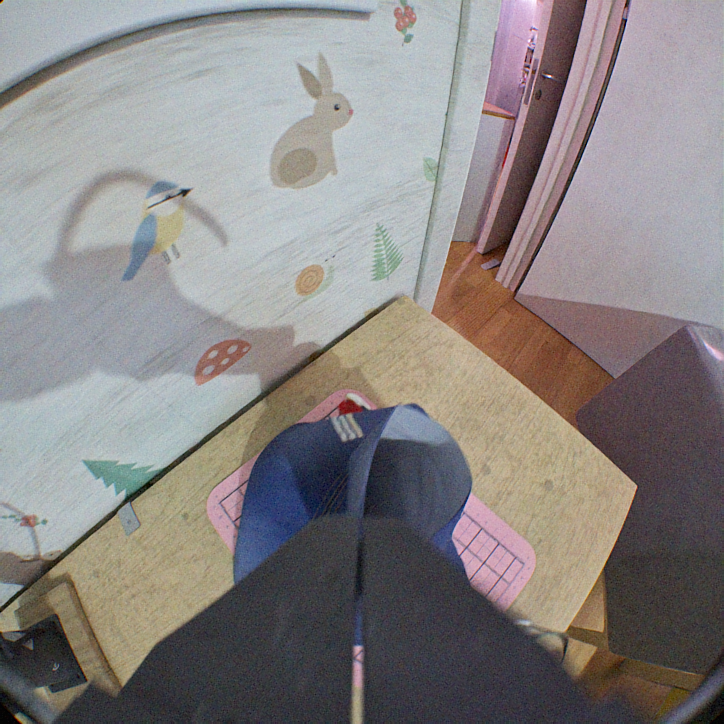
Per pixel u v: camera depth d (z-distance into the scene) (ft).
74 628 0.427
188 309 0.659
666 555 0.966
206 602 0.644
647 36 0.893
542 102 2.808
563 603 0.635
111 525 0.733
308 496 0.785
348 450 0.698
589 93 1.880
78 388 0.505
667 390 1.268
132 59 0.225
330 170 0.697
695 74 0.794
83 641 0.409
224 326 0.788
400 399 1.088
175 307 0.625
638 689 1.034
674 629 0.639
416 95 0.680
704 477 0.875
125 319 0.531
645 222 2.205
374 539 0.230
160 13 0.181
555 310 3.931
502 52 6.035
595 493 0.851
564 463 0.931
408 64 0.577
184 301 0.636
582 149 2.451
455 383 1.130
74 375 0.482
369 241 1.028
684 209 1.738
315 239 0.836
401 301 1.372
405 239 1.190
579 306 3.557
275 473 0.752
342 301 1.157
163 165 0.402
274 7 0.283
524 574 0.710
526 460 0.947
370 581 0.172
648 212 2.113
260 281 0.787
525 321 4.213
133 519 0.758
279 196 0.647
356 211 0.877
